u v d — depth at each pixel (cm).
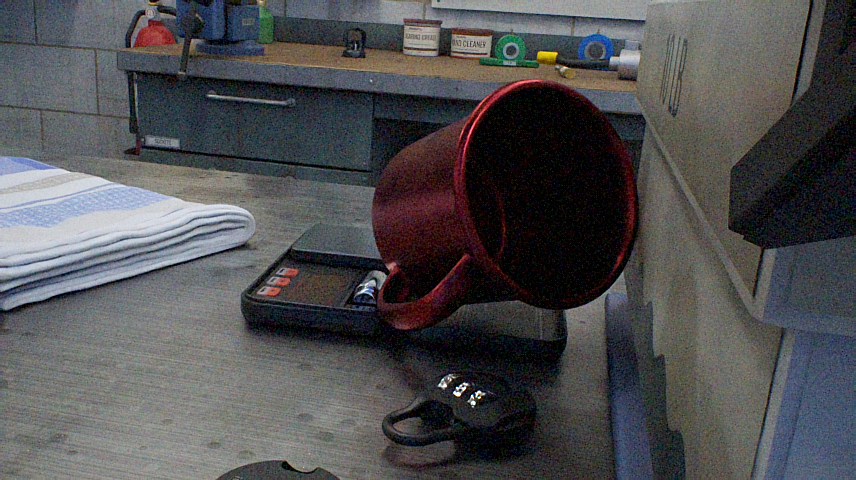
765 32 11.4
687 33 20.0
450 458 26.0
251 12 181.4
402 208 33.1
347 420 27.9
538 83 31.2
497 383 29.0
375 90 163.7
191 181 60.6
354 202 57.5
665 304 22.3
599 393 31.0
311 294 36.2
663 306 22.6
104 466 24.5
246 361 31.9
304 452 25.8
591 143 33.7
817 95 7.8
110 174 61.2
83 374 30.1
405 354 33.3
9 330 33.4
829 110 7.5
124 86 252.4
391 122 187.8
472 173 38.8
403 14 227.4
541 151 35.9
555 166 35.9
